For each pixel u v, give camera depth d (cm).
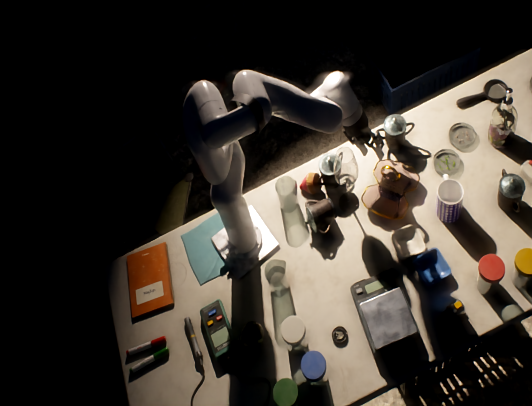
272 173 308.9
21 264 313.8
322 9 359.7
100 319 288.1
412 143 209.9
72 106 363.7
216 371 184.3
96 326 286.7
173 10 387.6
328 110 164.4
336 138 311.3
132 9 396.7
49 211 327.4
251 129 154.0
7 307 302.6
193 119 160.7
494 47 318.8
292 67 341.9
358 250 194.3
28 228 324.6
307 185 203.8
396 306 177.8
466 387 238.7
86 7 407.9
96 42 388.0
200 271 202.5
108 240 309.8
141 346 191.7
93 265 304.1
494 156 200.7
